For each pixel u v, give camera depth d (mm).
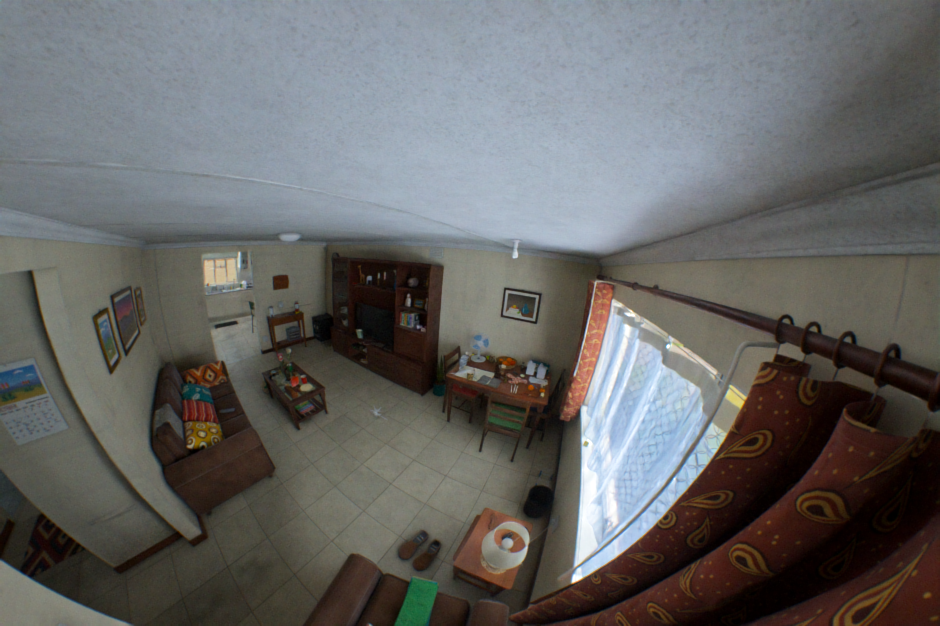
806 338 74
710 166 159
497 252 2862
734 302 296
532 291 2757
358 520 1160
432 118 231
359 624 315
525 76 139
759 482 73
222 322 4035
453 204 766
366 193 622
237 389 2107
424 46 107
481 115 220
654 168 234
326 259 4483
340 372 3406
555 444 2342
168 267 1415
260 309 3156
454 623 402
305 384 2221
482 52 114
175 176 180
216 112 103
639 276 1050
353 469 1674
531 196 557
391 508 1360
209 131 126
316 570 639
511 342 2977
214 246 2105
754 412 99
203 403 1109
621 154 234
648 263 922
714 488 112
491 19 78
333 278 3806
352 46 94
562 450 2062
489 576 644
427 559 926
